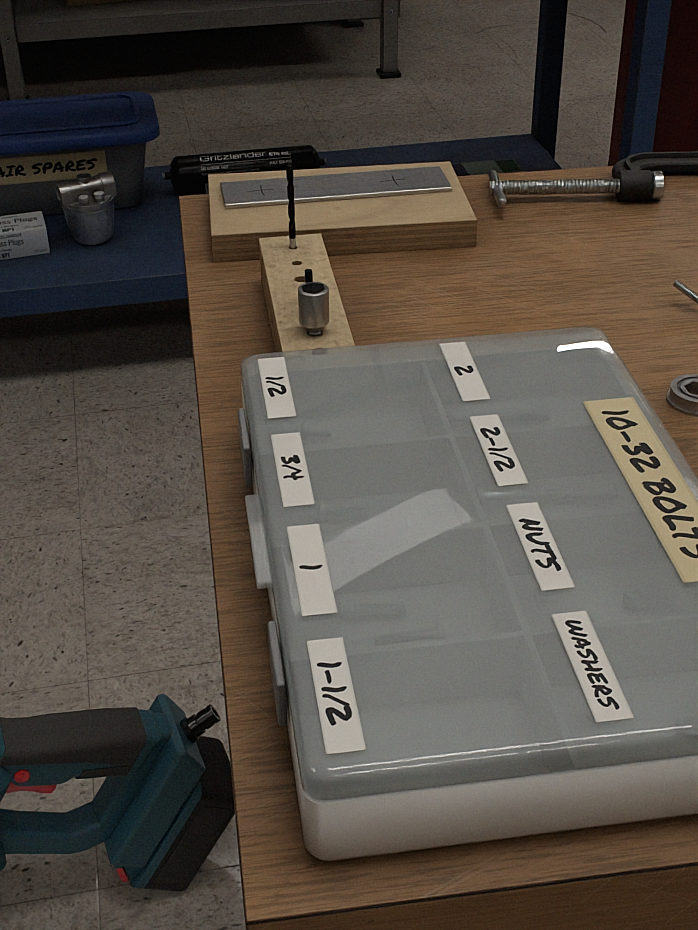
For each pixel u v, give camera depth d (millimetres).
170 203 2217
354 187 852
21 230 2026
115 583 1690
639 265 800
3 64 3506
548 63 2361
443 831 429
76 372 2141
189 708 1502
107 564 1723
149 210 2193
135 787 1220
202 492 1856
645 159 915
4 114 2152
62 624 1626
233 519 591
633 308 754
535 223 854
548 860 432
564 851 435
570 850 435
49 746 1147
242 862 433
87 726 1176
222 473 621
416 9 3892
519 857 433
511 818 431
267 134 3040
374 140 2998
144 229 2130
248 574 558
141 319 2291
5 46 3135
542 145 2452
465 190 901
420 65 3450
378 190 847
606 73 3374
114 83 3362
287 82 3349
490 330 734
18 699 1518
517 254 816
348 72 3409
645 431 564
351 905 419
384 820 422
